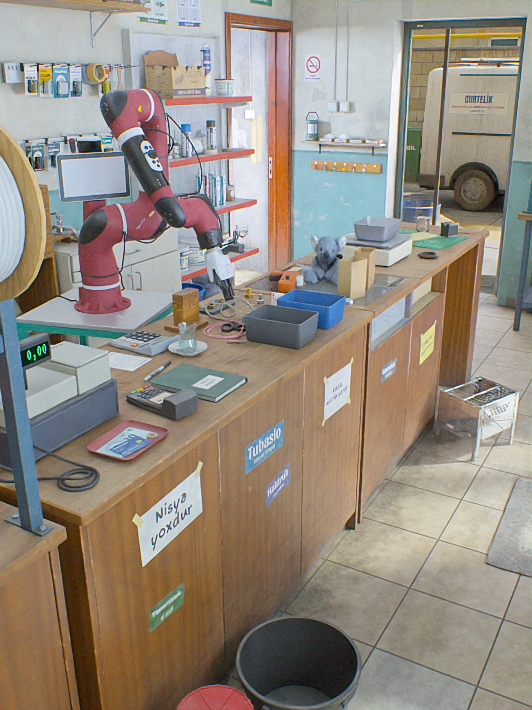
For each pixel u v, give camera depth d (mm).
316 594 2535
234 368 2085
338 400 2492
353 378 2584
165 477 1648
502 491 3162
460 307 4046
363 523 2942
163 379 1968
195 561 1834
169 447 1638
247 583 2122
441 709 2060
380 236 3203
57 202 4040
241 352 2206
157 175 2256
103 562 1502
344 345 2454
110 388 1745
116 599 1565
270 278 2939
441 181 9910
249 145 6454
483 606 2468
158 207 2274
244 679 1881
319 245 2922
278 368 2083
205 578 1895
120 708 1652
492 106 9337
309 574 2639
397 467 3366
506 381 4315
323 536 2603
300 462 2304
